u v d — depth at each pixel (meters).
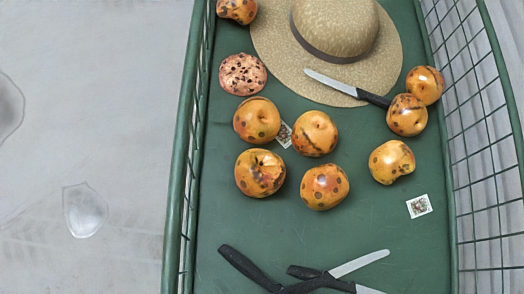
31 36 0.925
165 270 0.327
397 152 0.530
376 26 0.592
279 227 0.555
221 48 0.645
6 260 0.732
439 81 0.582
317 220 0.564
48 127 0.845
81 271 0.749
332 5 0.578
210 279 0.522
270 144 0.596
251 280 0.527
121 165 0.834
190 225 0.528
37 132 0.838
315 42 0.604
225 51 0.644
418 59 0.683
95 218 0.790
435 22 0.992
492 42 0.466
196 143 0.538
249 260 0.528
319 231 0.559
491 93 0.731
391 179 0.560
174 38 0.956
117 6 0.978
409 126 0.566
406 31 0.704
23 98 0.863
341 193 0.511
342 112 0.627
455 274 0.537
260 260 0.537
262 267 0.534
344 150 0.605
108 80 0.900
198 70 0.515
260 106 0.543
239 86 0.609
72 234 0.772
